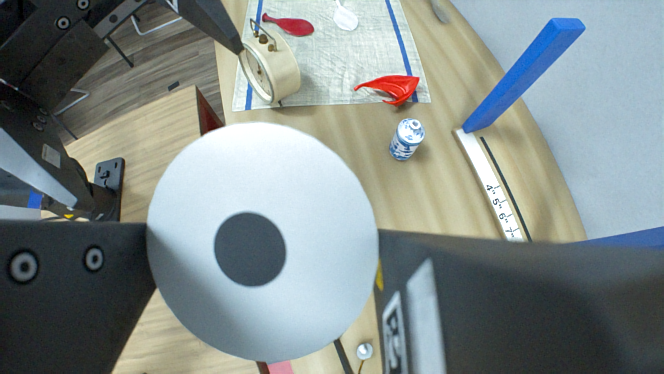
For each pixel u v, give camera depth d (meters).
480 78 0.457
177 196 0.077
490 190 0.380
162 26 1.526
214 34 0.102
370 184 0.391
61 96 0.104
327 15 0.490
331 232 0.077
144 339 0.334
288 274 0.077
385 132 0.415
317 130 0.413
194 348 0.337
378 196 0.386
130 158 0.419
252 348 0.077
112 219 0.376
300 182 0.077
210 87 1.370
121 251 0.065
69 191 0.076
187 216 0.077
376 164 0.400
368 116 0.422
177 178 0.077
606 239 0.231
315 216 0.077
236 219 0.077
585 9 0.250
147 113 0.446
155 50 1.468
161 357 0.328
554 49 0.211
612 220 0.317
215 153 0.077
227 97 0.429
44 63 0.084
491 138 0.406
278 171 0.077
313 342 0.077
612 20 0.219
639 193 0.260
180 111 0.446
